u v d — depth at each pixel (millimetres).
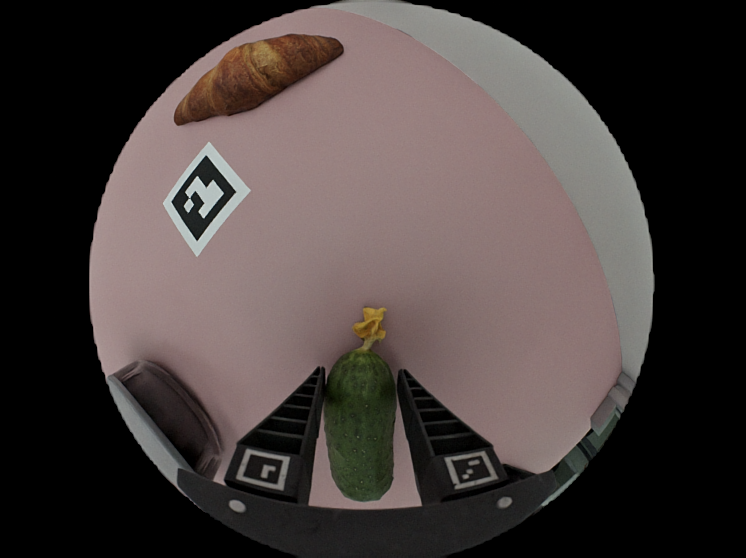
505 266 179
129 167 158
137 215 168
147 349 187
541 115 128
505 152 166
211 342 185
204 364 188
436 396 192
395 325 184
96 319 183
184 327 183
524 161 167
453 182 170
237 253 176
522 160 167
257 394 192
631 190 81
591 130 89
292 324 183
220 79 115
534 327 186
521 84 116
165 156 161
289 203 171
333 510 55
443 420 125
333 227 174
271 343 185
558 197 171
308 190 170
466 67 146
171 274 177
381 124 164
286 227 174
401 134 165
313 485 208
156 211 169
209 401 194
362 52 153
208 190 168
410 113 163
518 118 154
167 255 175
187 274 177
